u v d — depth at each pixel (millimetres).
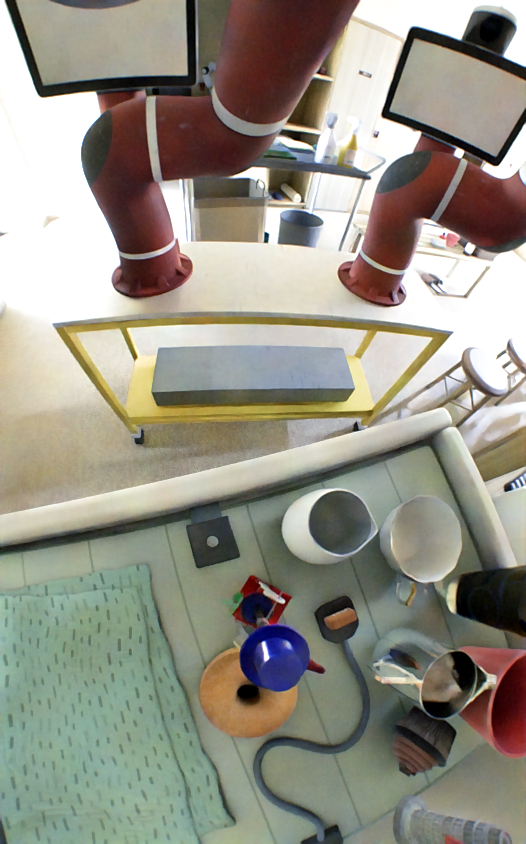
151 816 121
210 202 979
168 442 1152
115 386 1236
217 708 166
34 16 119
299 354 1058
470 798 144
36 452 1023
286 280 632
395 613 257
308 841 123
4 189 1516
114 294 542
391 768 168
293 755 173
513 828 100
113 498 248
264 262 660
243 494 296
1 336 1274
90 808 114
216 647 222
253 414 1044
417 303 684
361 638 242
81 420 1130
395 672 182
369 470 335
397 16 909
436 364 1632
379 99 1499
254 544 277
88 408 1162
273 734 184
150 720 170
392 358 1581
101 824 108
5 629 177
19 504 907
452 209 351
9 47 732
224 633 230
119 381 1251
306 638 237
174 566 254
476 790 150
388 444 325
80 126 1391
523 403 1642
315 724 192
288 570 269
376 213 480
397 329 648
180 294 562
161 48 195
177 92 3417
